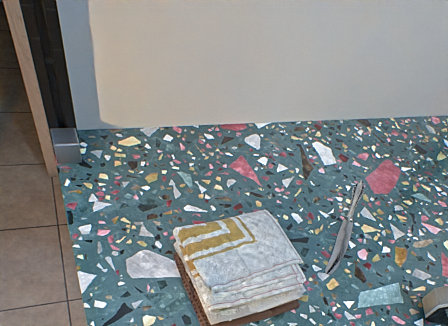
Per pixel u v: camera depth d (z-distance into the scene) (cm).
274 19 60.4
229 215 62.1
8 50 189.8
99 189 59.3
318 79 72.6
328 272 59.6
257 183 67.4
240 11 57.7
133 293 51.3
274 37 62.9
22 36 111.2
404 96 83.7
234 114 72.9
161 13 54.4
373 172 75.9
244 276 51.0
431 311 57.6
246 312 51.1
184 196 62.2
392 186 74.9
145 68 60.1
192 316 51.3
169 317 50.6
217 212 61.9
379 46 70.9
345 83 75.5
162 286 52.8
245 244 53.9
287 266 53.9
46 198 148.4
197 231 53.3
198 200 62.4
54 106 56.4
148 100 64.7
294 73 69.8
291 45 65.0
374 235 66.7
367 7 63.8
